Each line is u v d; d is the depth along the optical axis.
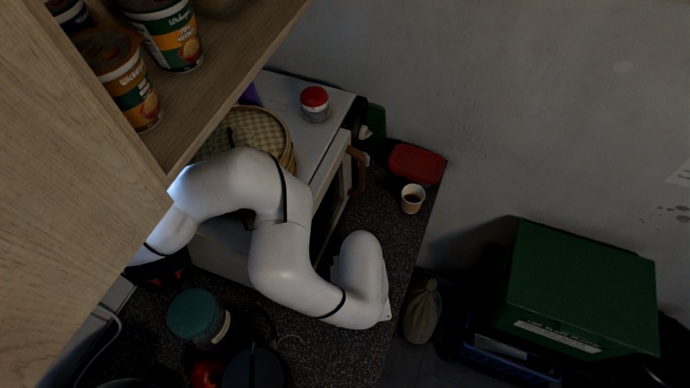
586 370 1.197
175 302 0.744
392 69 0.953
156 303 0.911
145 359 0.843
